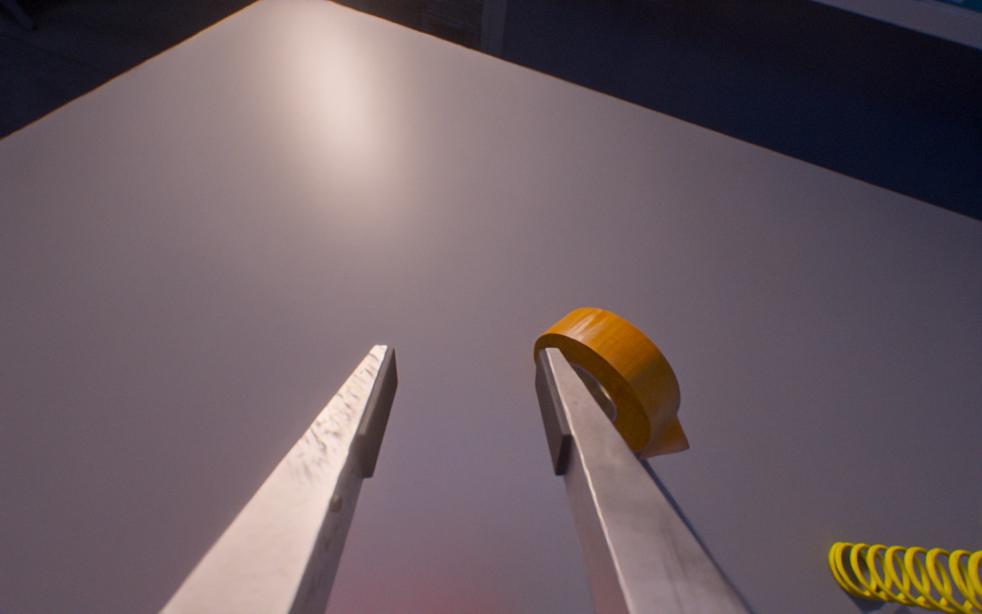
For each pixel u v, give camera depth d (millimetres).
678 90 1035
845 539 351
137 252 416
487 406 375
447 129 583
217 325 385
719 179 598
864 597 326
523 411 377
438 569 304
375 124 570
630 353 279
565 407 83
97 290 389
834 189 620
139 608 273
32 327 363
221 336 380
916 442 409
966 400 443
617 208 538
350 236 460
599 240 504
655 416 279
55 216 427
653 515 61
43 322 366
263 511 58
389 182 513
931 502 378
